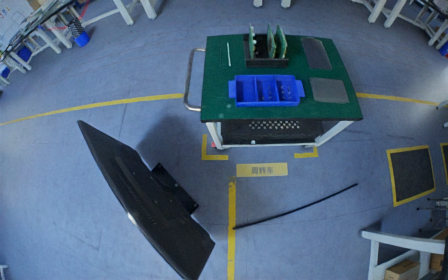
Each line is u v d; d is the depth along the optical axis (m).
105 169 0.631
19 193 1.297
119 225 1.100
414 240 0.396
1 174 1.472
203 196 1.126
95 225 1.109
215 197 1.115
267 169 1.140
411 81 1.223
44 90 1.873
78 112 1.547
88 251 1.028
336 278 0.788
